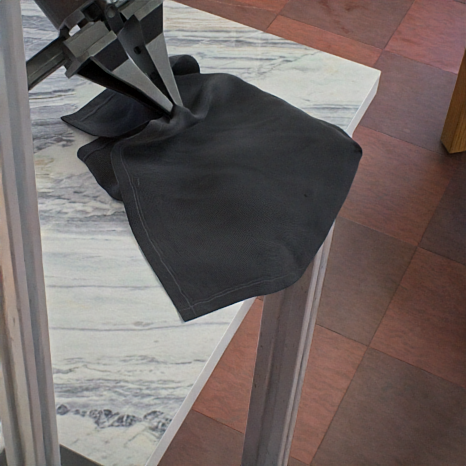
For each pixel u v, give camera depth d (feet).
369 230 6.015
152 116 2.518
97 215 2.414
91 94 2.697
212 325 2.209
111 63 2.369
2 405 1.678
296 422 5.150
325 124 2.571
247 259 2.321
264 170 2.470
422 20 7.362
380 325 5.560
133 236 2.372
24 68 1.237
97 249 2.344
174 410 2.067
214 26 2.899
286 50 2.834
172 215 2.409
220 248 2.347
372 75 2.771
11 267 1.408
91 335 2.185
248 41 2.857
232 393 5.256
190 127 2.466
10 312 1.483
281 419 3.703
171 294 2.257
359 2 7.491
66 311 2.226
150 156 2.483
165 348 2.167
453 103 6.276
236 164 2.463
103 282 2.281
